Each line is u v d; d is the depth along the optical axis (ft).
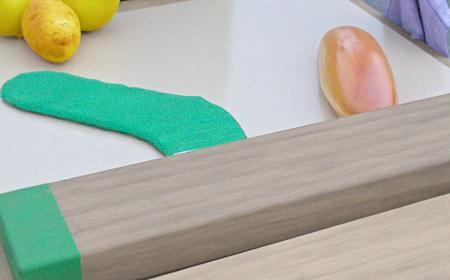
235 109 2.570
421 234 1.866
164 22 3.111
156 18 3.141
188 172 2.070
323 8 3.224
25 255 1.801
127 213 1.929
